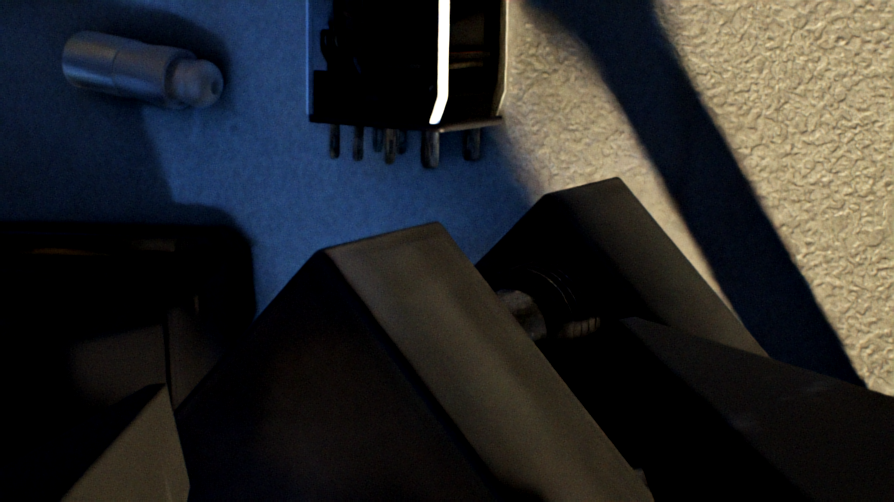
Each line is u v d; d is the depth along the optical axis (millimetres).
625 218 157
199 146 274
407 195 249
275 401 119
